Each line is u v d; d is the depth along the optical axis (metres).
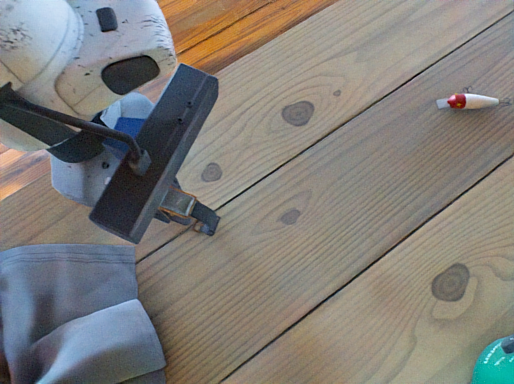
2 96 0.216
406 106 0.528
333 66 0.542
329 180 0.493
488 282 0.462
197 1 1.496
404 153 0.507
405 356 0.435
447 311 0.451
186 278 0.452
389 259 0.466
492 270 0.466
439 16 0.573
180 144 0.284
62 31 0.230
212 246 0.464
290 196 0.485
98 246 0.457
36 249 0.454
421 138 0.514
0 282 0.437
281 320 0.442
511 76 0.547
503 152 0.512
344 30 0.561
